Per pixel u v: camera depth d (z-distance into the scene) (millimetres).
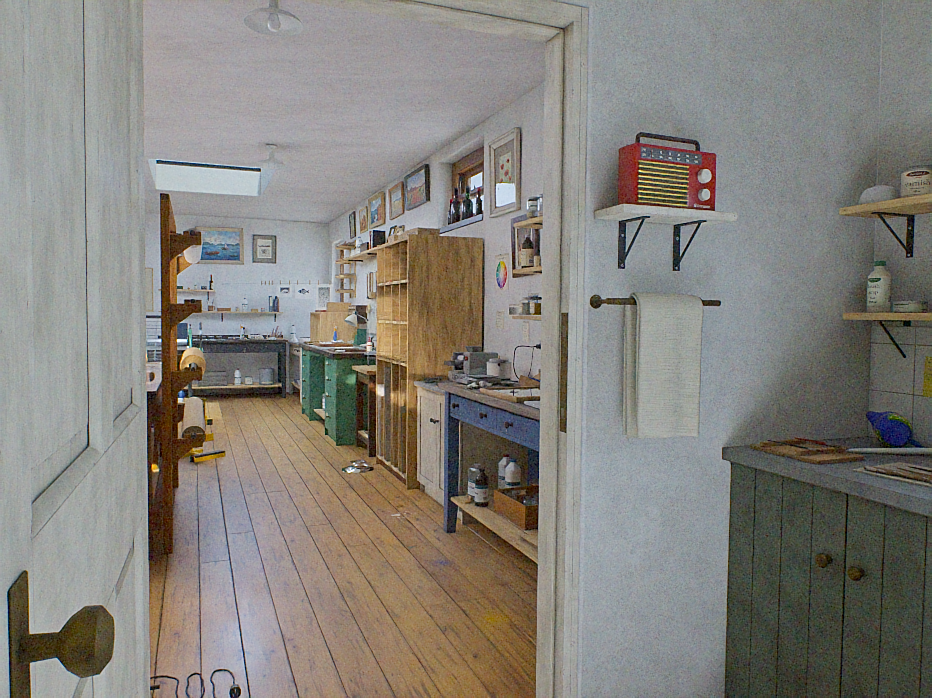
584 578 1890
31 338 617
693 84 1952
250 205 9489
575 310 1838
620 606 1938
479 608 3044
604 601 1917
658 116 1914
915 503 1491
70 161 775
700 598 2041
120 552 1078
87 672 532
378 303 5885
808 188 2124
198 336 10563
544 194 1956
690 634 2033
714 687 2076
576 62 1807
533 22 1811
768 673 1920
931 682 1491
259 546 3823
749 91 2026
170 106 4954
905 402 2135
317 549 3786
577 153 1820
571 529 1863
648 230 1918
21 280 554
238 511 4495
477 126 5362
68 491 723
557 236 1865
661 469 1969
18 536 541
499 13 1759
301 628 2833
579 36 1807
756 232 2056
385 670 2506
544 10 1767
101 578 908
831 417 2201
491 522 3570
